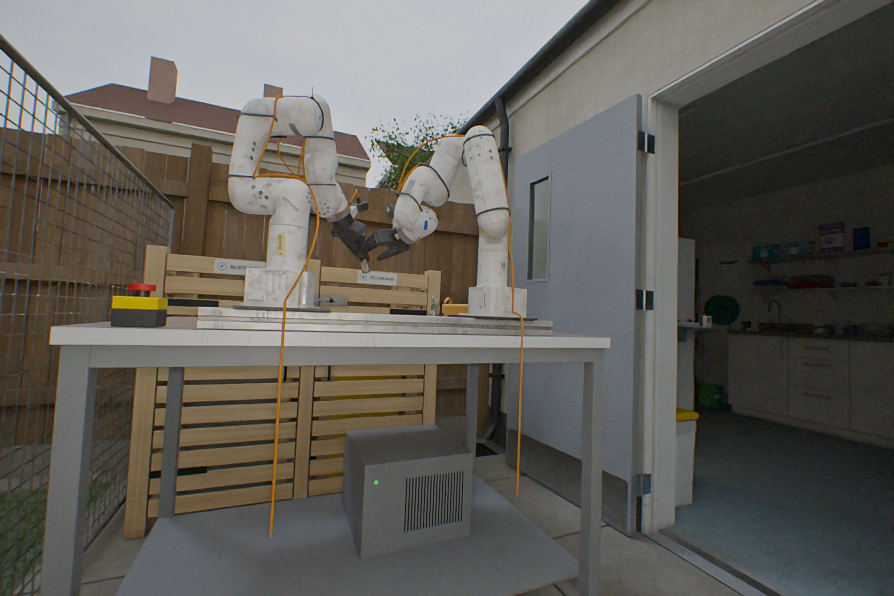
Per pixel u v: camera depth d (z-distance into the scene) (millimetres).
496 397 2794
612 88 2043
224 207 2423
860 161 3522
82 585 1256
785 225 4299
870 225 3661
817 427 3544
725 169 3782
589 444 1077
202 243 2298
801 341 3644
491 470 2373
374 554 1121
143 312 694
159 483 1555
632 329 1731
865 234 3559
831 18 1305
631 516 1685
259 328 747
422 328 882
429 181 1016
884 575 1473
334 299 1850
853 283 3606
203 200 2306
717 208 4997
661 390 1789
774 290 4108
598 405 1081
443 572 1061
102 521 1524
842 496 2175
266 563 1066
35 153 2071
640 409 1774
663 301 1814
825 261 3958
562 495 2038
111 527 1592
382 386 1932
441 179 1039
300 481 1766
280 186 812
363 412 1891
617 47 2027
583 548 1073
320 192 1001
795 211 4221
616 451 1765
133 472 1526
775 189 4339
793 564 1528
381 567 1072
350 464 1316
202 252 2298
